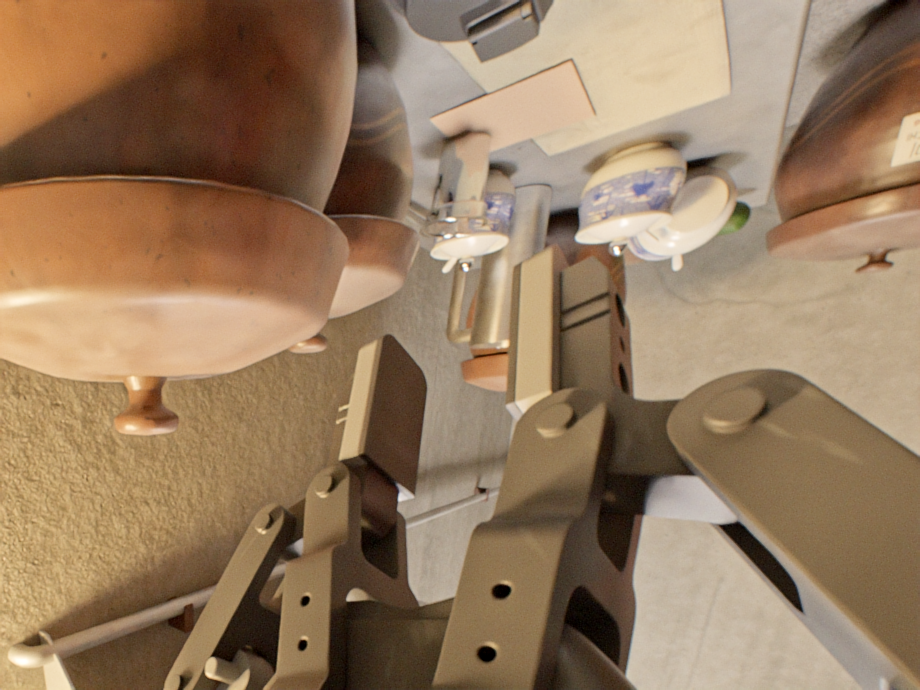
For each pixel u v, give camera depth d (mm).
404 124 409
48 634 586
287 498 874
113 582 639
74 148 184
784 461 52
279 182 213
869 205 800
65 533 576
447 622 75
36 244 185
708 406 58
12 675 564
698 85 473
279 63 186
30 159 189
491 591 66
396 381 117
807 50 896
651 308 1416
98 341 227
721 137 576
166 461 662
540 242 703
